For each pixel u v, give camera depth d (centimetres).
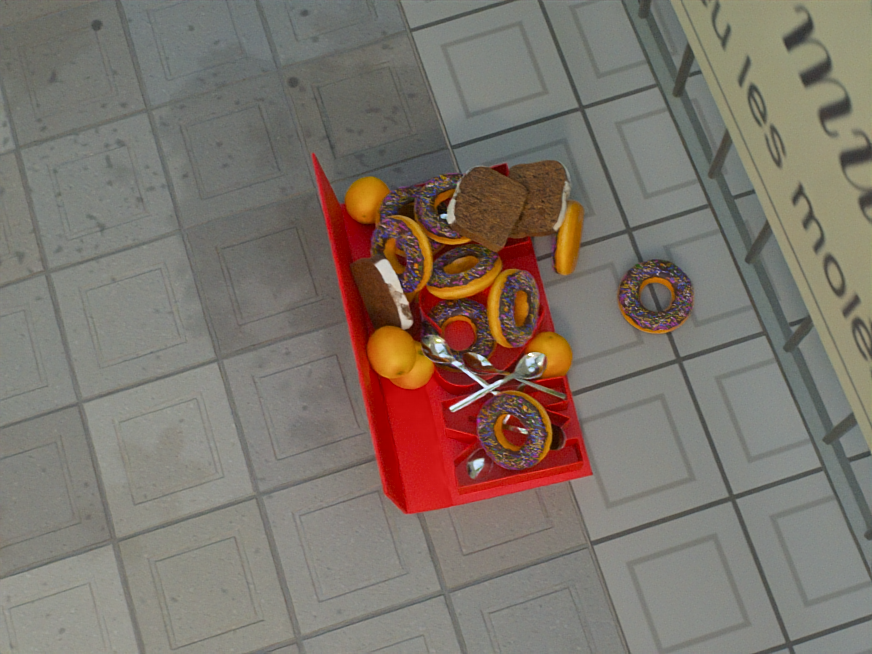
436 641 176.9
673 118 175.1
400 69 200.6
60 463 185.3
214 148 197.9
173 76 201.7
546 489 182.1
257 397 187.0
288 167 196.7
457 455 177.4
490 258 177.8
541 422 173.7
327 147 197.3
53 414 187.2
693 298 186.6
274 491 183.6
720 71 148.6
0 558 181.8
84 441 186.0
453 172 195.6
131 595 179.8
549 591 178.5
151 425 186.3
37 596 180.4
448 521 181.3
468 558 179.8
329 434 185.2
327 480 183.4
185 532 182.0
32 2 205.7
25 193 197.0
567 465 176.5
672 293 187.1
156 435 185.9
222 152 197.7
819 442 161.5
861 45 111.8
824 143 126.5
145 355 189.2
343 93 199.7
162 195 196.0
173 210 195.3
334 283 191.3
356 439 184.9
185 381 188.0
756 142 144.8
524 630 176.9
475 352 183.9
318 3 204.1
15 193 196.9
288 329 189.6
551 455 182.7
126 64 202.2
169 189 196.5
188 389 187.6
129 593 180.3
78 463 185.1
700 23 149.9
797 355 164.4
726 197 170.3
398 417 183.4
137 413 187.1
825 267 137.0
